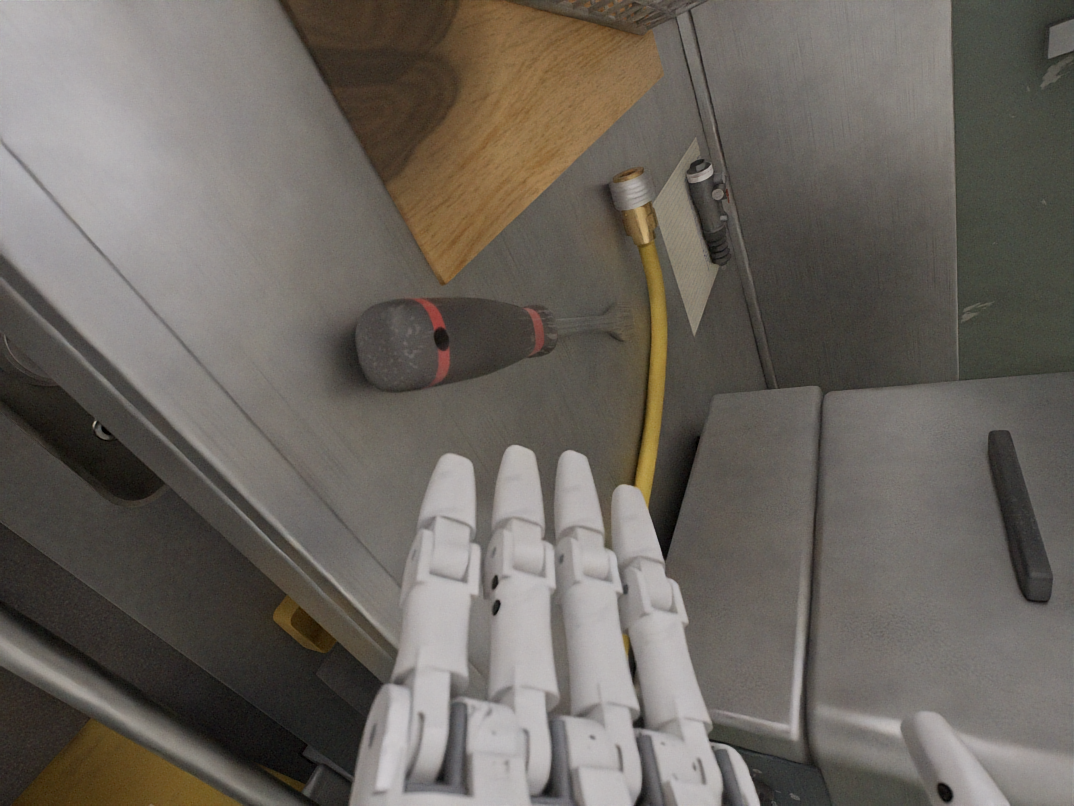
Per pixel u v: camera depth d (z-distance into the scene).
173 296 0.133
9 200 0.101
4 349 0.526
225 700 0.934
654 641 0.132
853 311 0.635
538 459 0.262
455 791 0.082
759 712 0.259
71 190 0.118
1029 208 0.529
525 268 0.265
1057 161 0.498
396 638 0.167
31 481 0.571
